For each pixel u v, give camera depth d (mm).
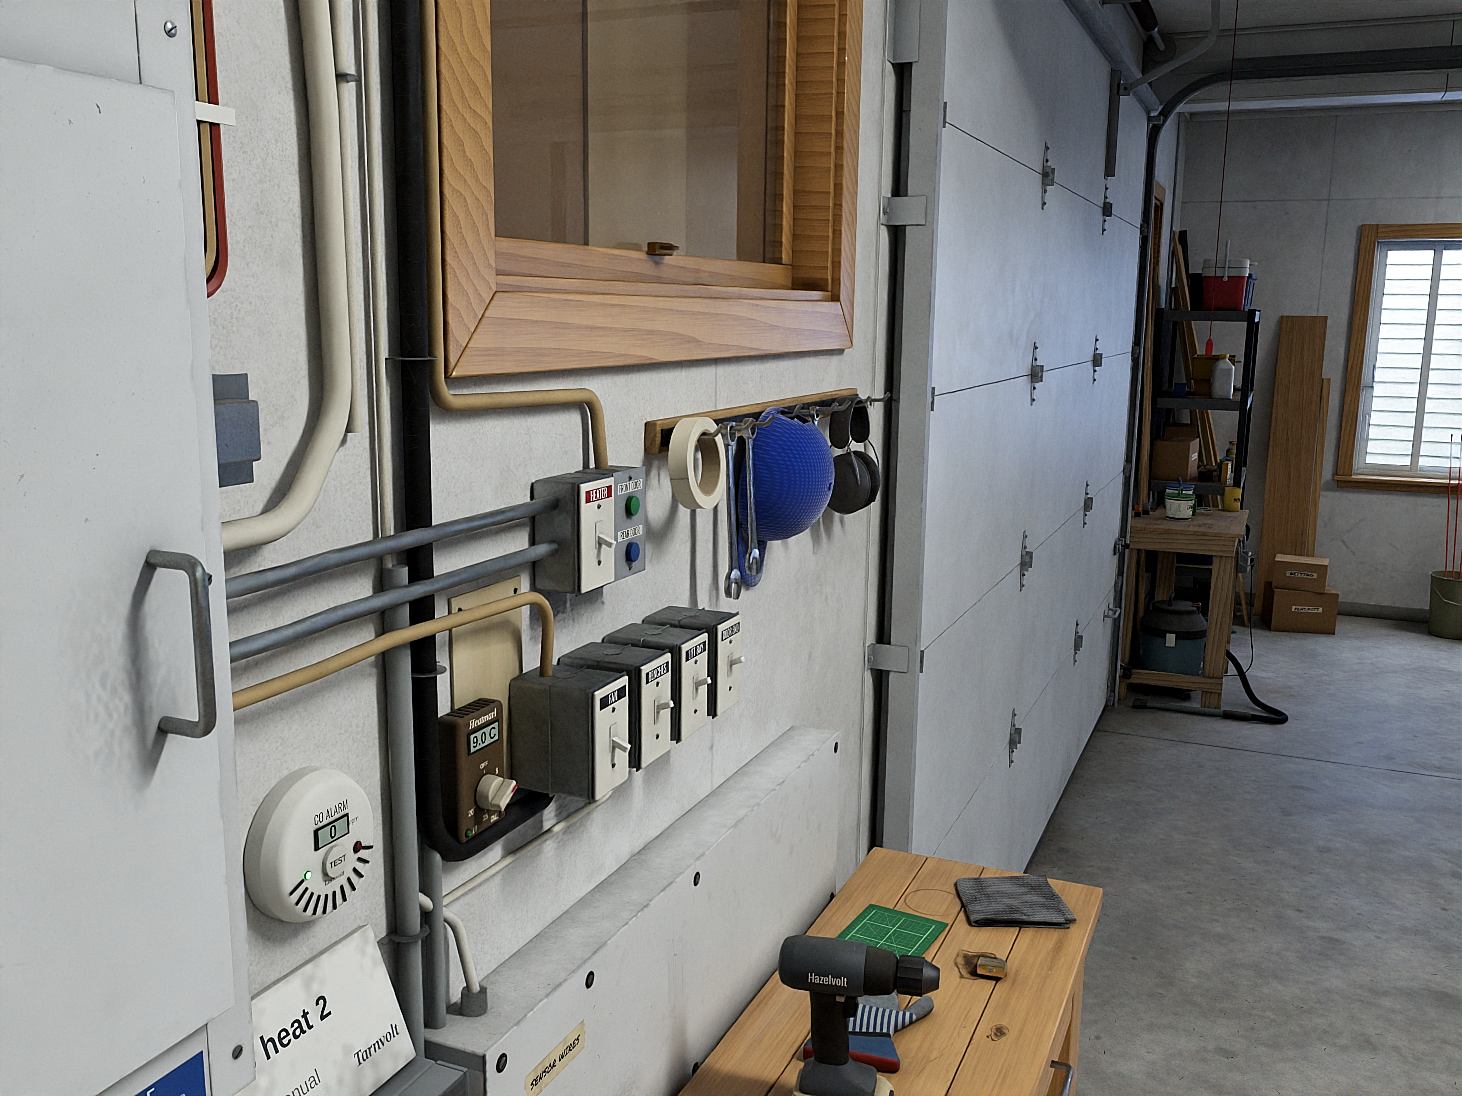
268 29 945
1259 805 4912
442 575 1154
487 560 1224
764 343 1834
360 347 1068
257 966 1020
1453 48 5166
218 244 907
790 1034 1703
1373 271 7666
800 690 2168
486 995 1260
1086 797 4971
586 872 1517
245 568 970
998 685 3517
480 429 1238
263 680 998
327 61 970
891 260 2436
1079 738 5241
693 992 1628
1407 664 6926
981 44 2712
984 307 2952
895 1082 1600
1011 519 3474
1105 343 4918
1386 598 7936
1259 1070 3190
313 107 975
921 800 2808
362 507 1088
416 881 1165
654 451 1554
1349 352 7773
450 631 1218
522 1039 1243
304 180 992
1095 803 4912
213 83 888
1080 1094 3084
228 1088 859
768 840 1836
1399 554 7866
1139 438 6923
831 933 1980
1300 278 7828
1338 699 6280
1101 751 5494
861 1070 1512
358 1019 1085
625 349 1453
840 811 2441
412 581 1135
